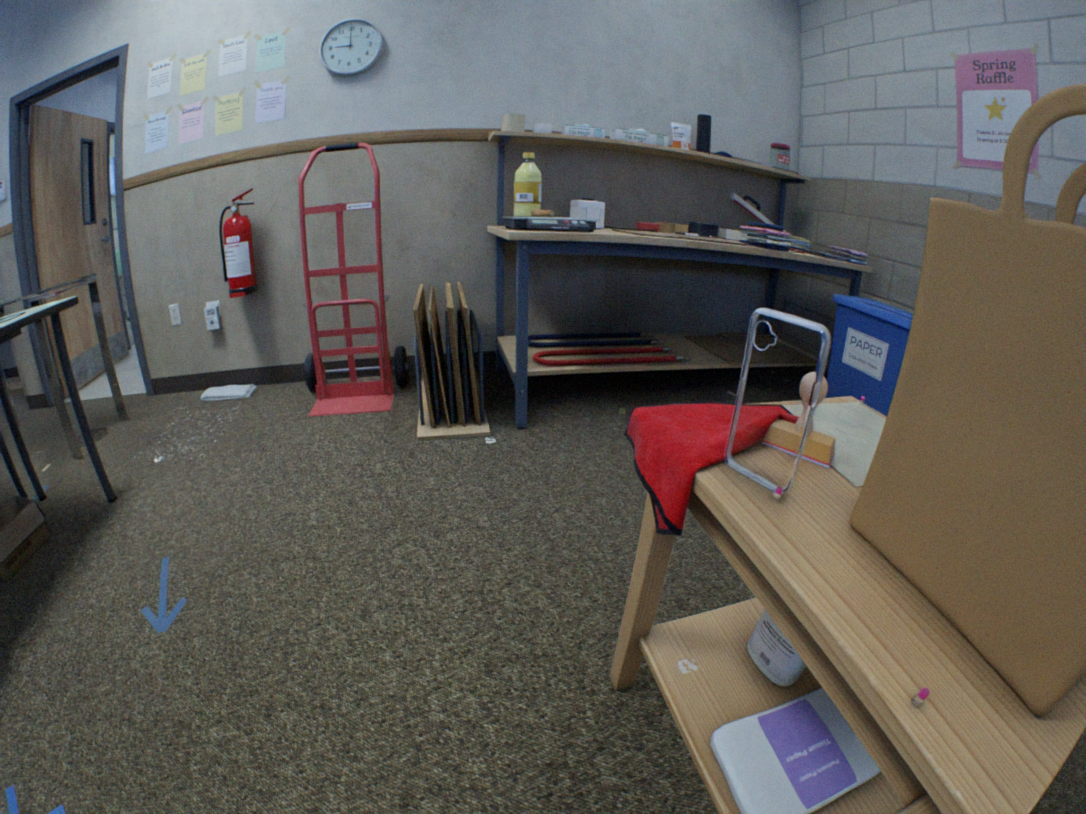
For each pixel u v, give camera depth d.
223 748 0.557
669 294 2.489
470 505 1.346
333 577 1.029
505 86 1.852
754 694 0.586
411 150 1.900
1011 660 0.172
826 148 2.031
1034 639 0.158
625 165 2.135
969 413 0.235
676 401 2.117
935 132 1.309
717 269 2.483
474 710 0.737
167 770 0.470
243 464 1.471
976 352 0.225
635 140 1.931
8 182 1.196
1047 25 0.551
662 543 0.622
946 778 0.133
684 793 0.572
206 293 1.922
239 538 1.112
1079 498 0.142
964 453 0.239
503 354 2.111
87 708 0.501
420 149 1.907
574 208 2.047
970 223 0.210
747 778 0.438
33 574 0.752
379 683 0.771
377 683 0.770
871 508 0.335
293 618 0.890
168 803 0.412
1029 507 0.181
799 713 0.520
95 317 1.497
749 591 1.019
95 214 2.100
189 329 1.967
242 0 1.311
